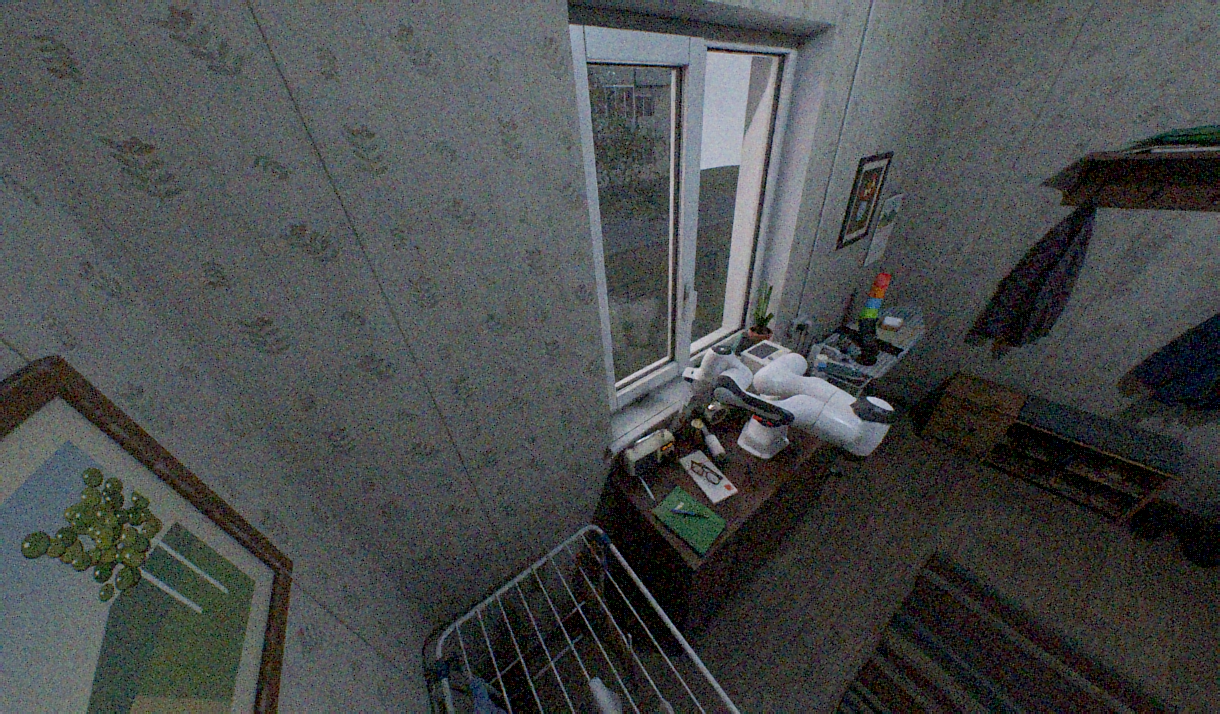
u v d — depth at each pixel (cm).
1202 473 170.9
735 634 155.2
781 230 155.6
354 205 58.8
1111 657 138.0
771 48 117.5
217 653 35.1
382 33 52.9
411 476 85.3
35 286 34.9
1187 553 164.6
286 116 50.3
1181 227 151.8
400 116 57.9
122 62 41.0
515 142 70.0
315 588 58.6
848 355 191.7
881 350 193.0
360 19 51.0
